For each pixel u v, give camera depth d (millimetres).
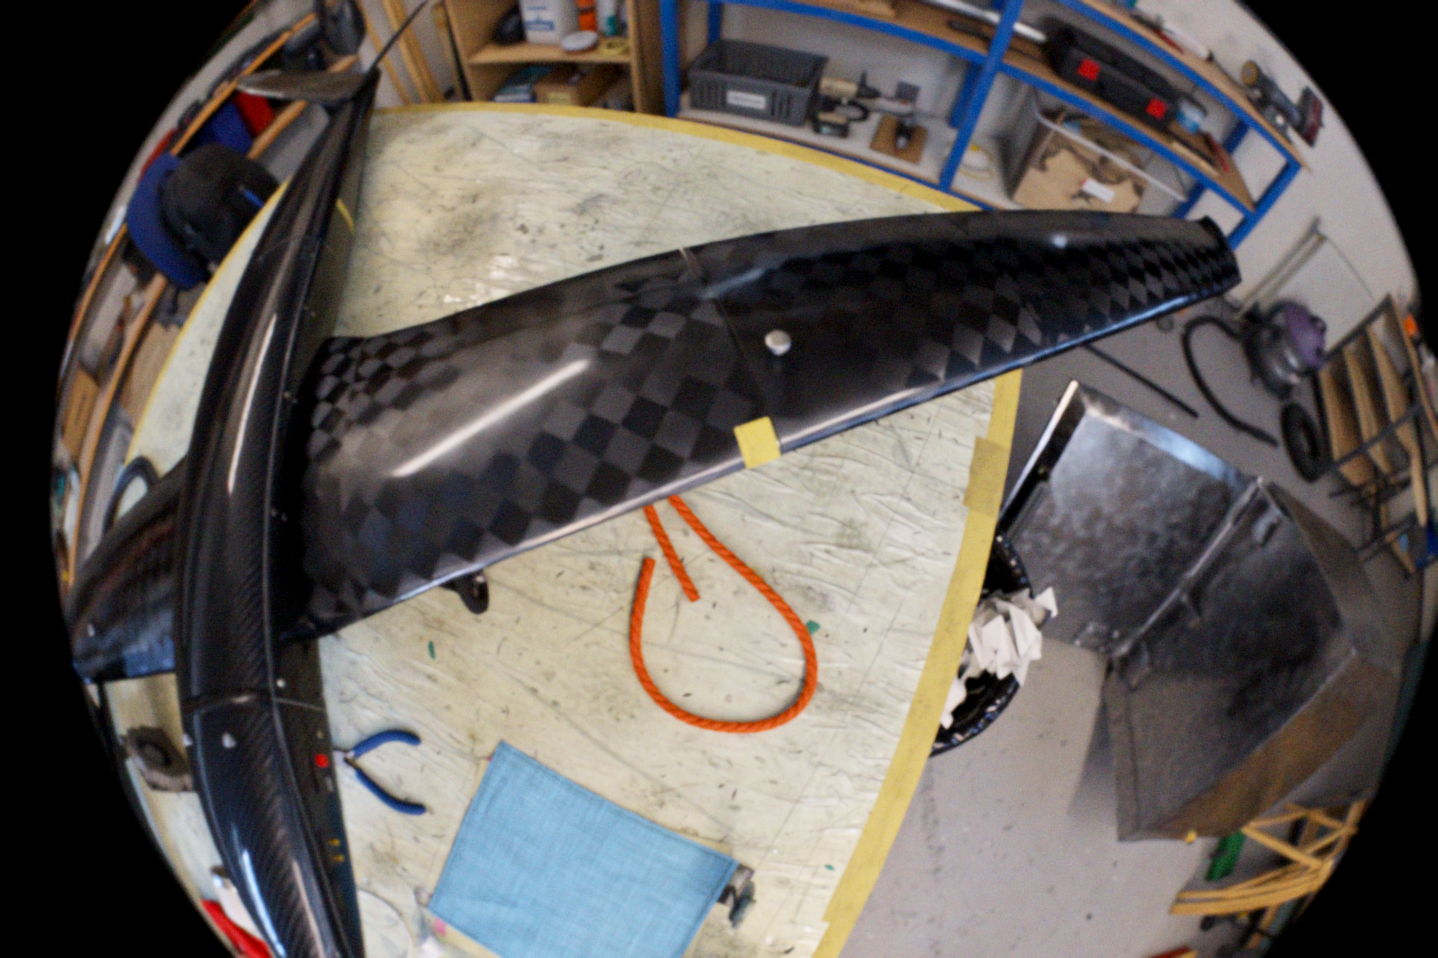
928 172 1558
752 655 461
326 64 1262
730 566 484
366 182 634
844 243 444
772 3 1103
